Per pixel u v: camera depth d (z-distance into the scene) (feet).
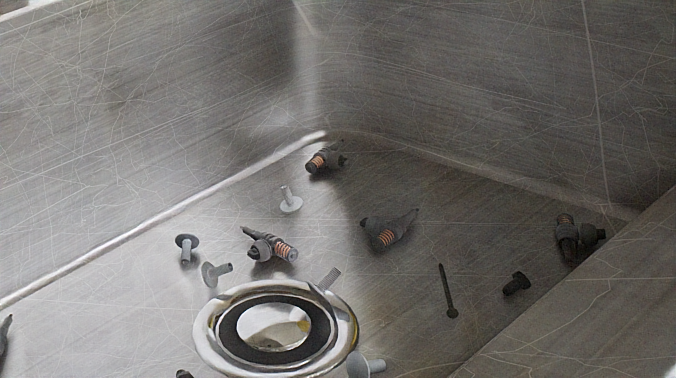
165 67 2.114
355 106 2.354
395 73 2.243
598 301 0.764
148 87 2.090
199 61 2.172
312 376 1.551
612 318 0.742
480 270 1.759
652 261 0.802
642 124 1.790
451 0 2.073
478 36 2.038
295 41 2.343
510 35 1.975
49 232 1.961
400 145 2.270
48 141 1.945
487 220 1.915
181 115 2.151
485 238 1.855
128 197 2.077
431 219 1.951
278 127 2.338
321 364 1.574
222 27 2.207
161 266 1.943
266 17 2.289
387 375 1.530
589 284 0.786
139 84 2.074
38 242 1.947
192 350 1.669
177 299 1.823
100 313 1.819
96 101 2.009
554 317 0.754
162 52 2.106
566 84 1.898
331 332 1.656
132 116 2.069
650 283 0.775
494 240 1.844
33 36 1.908
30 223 1.932
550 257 1.763
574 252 1.730
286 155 2.330
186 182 2.173
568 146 1.923
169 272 1.917
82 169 2.000
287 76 2.343
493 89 2.036
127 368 1.650
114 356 1.688
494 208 1.953
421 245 1.867
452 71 2.112
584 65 1.858
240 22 2.240
